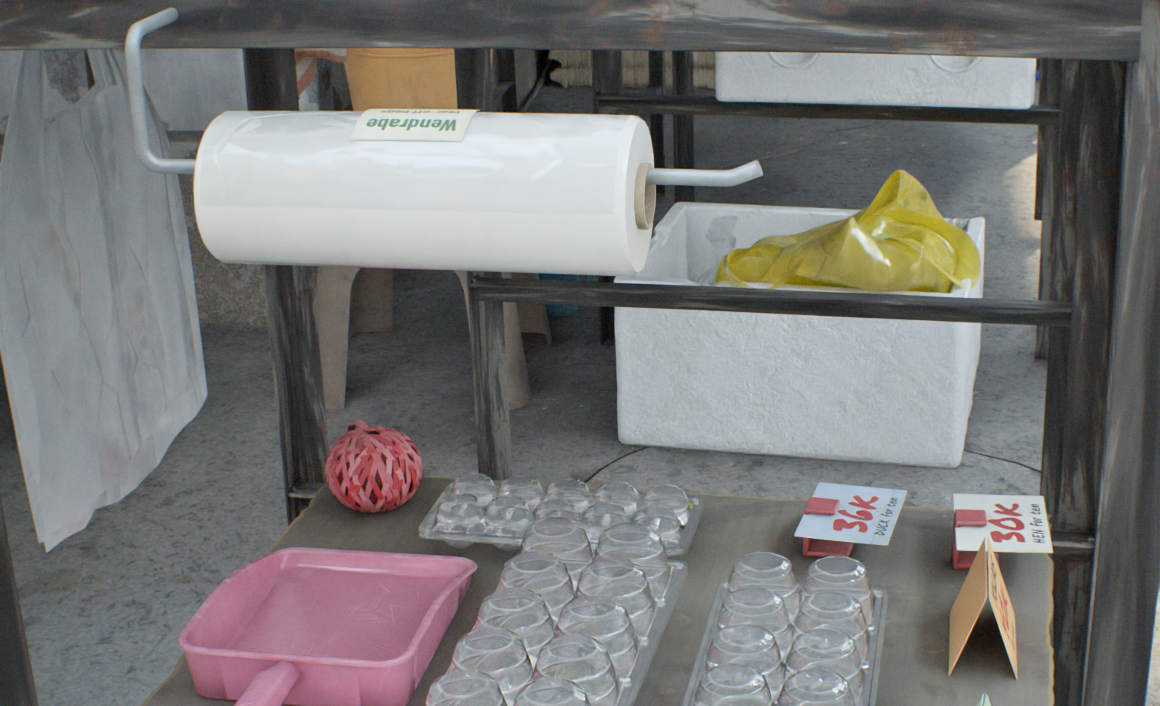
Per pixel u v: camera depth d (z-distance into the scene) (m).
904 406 2.164
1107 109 1.248
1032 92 2.374
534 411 2.384
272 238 0.796
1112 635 0.869
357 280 2.633
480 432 2.009
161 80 2.597
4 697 1.024
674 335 2.205
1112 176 1.264
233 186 0.789
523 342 2.624
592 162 0.757
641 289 1.910
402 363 2.561
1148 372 0.818
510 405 2.390
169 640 1.844
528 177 0.762
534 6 0.812
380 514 1.396
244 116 0.805
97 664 1.801
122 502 2.157
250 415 2.399
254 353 2.616
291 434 1.465
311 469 1.482
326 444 1.471
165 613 1.898
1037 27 0.770
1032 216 3.137
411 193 0.772
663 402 2.240
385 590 1.273
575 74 4.152
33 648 1.833
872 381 2.163
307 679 1.124
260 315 2.689
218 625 1.194
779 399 2.201
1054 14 0.766
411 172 0.772
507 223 0.768
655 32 0.805
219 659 1.129
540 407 2.396
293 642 1.207
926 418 2.162
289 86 1.367
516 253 0.777
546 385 2.467
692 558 1.314
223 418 2.392
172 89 2.600
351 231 0.785
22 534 2.082
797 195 3.290
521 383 2.400
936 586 1.262
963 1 0.772
